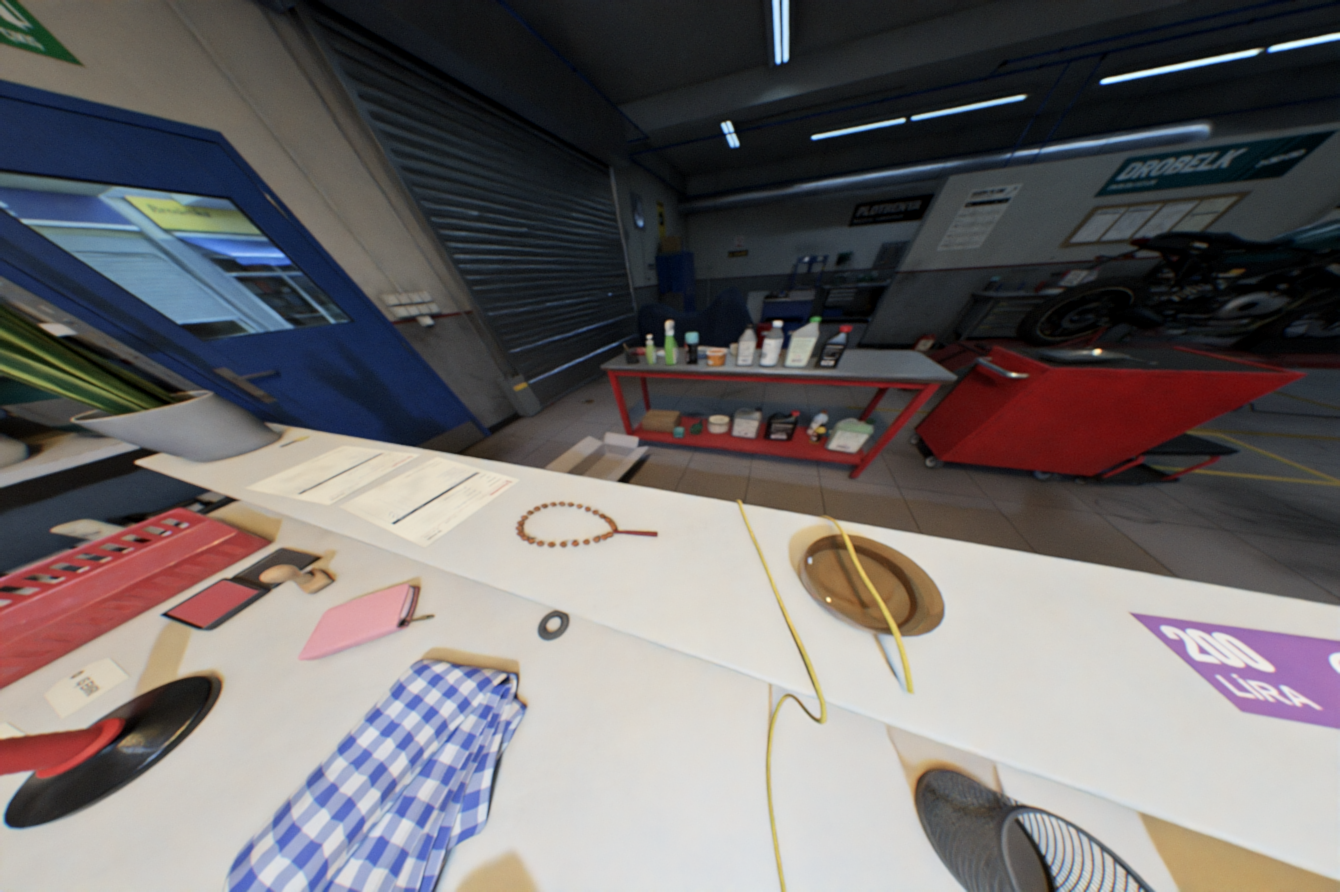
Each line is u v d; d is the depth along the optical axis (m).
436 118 1.651
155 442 0.448
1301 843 0.128
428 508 0.361
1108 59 2.761
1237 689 0.172
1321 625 0.197
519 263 2.356
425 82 1.571
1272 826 0.132
